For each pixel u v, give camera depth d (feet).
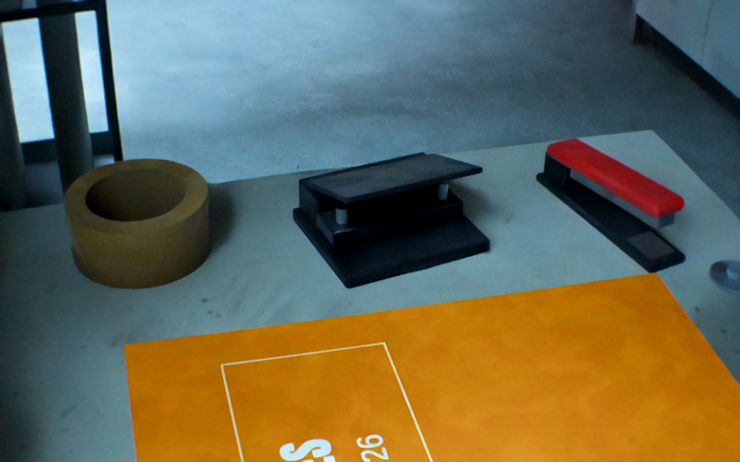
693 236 2.699
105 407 2.154
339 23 9.794
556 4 10.313
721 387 1.860
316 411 1.809
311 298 2.469
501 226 2.724
